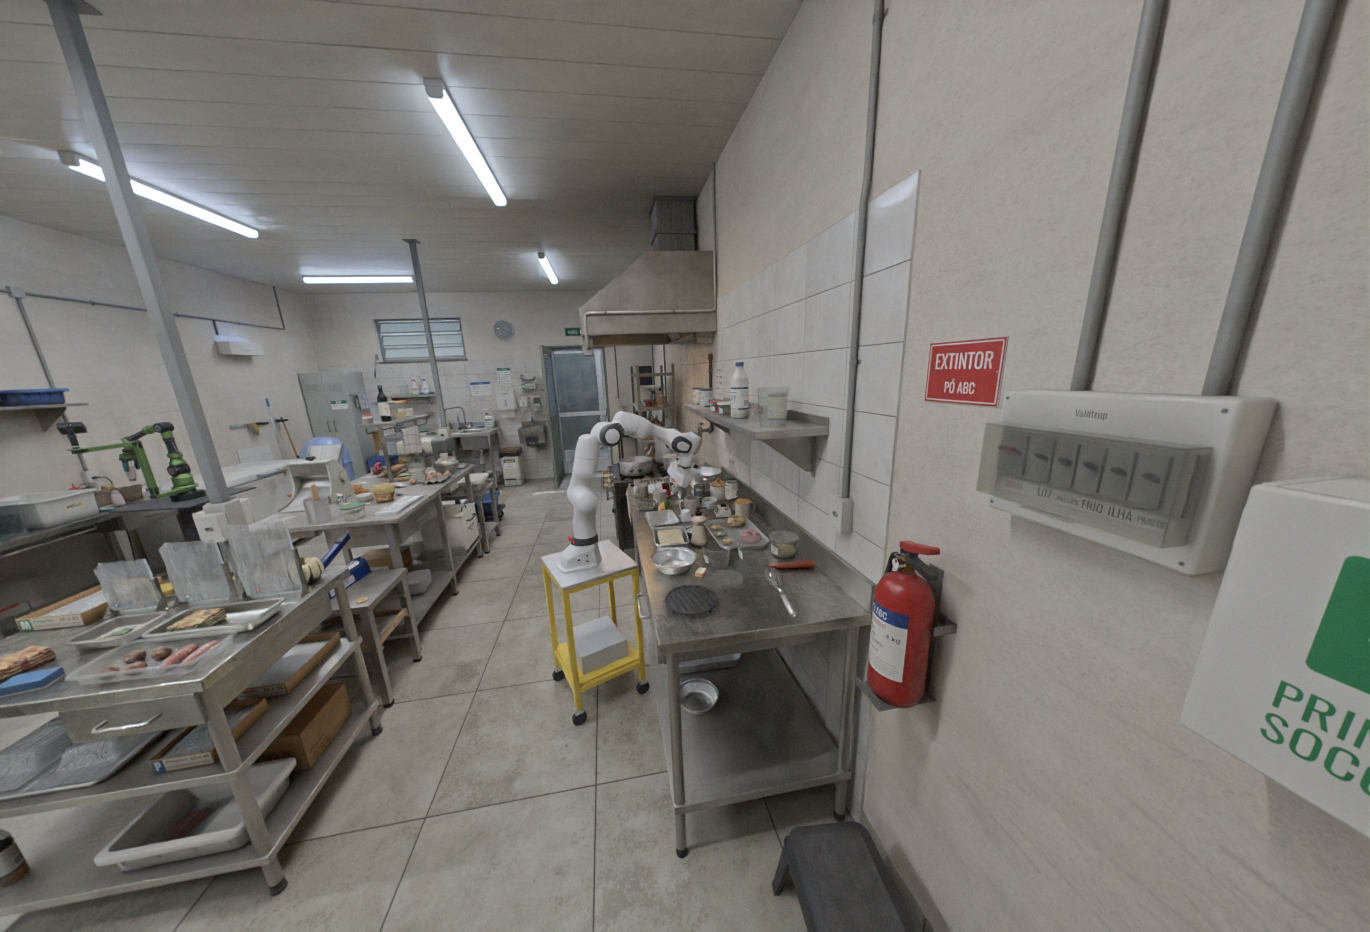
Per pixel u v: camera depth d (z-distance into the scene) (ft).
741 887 4.384
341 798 5.508
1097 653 2.301
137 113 6.164
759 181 6.336
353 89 5.855
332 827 5.152
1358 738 1.246
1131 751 2.179
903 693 3.392
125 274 11.752
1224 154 1.701
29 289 9.739
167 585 5.429
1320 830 1.595
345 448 16.116
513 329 20.287
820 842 3.981
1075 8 2.167
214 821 4.728
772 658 6.690
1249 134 1.633
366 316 19.255
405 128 6.806
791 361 5.686
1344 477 1.441
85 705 3.664
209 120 6.394
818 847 3.940
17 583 9.168
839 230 4.345
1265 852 1.740
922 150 3.224
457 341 20.294
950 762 3.432
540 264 15.450
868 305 3.974
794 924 4.077
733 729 5.407
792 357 5.646
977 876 3.248
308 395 18.273
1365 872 1.503
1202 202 1.772
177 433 12.828
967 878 3.349
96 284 11.052
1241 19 1.630
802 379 5.412
